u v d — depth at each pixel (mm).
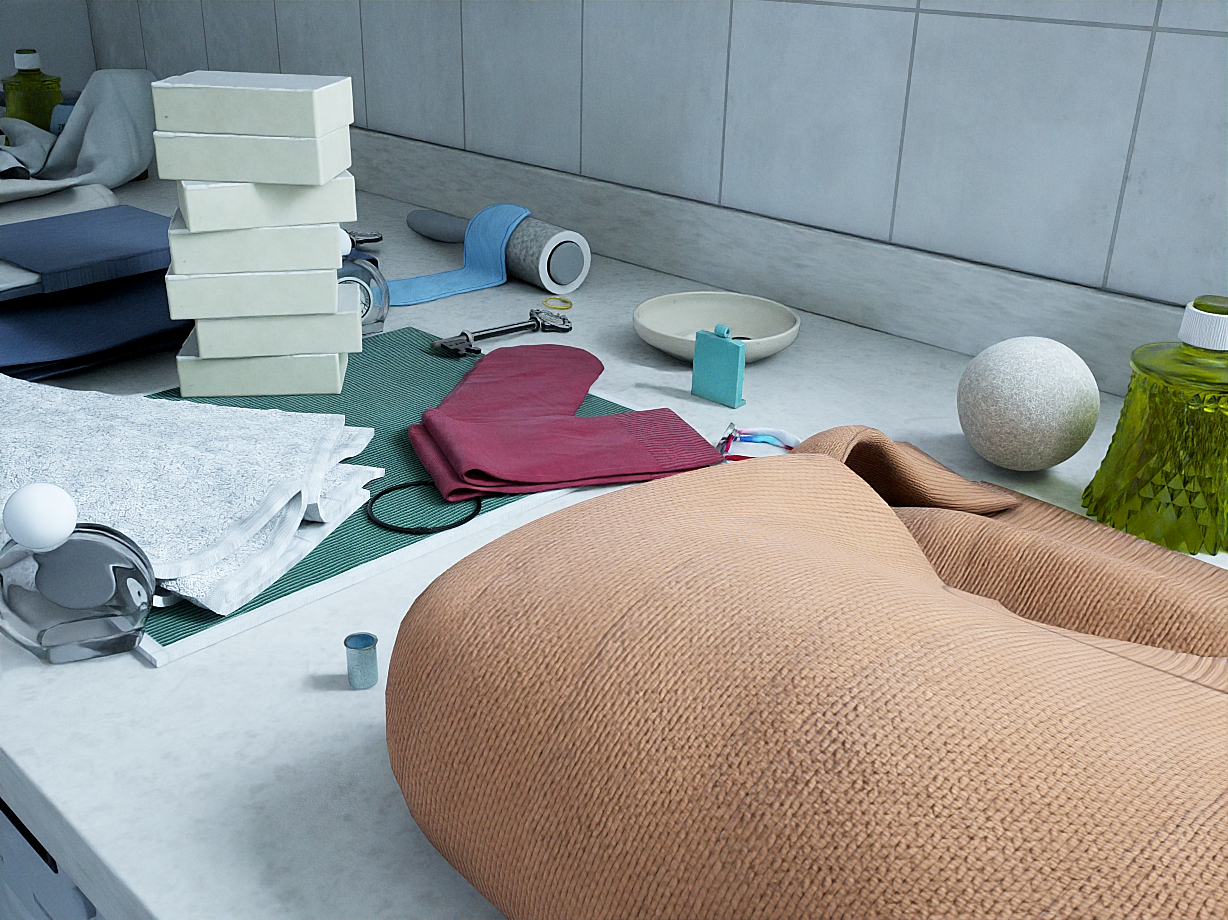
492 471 577
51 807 384
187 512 511
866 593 322
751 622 314
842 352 801
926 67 771
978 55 745
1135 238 711
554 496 589
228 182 643
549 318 828
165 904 346
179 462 533
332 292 673
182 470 529
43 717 423
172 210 1125
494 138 1072
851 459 539
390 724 348
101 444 543
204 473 528
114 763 402
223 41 1334
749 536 363
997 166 757
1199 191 679
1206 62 658
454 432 603
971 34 744
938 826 255
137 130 1193
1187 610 437
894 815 260
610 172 987
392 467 610
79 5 1526
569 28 973
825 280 861
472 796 319
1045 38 714
